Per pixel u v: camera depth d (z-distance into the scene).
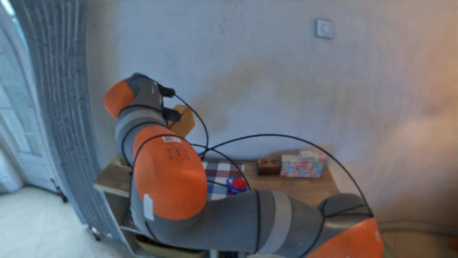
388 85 0.945
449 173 1.119
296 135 1.112
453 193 1.184
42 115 1.031
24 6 0.785
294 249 0.336
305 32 0.914
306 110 1.056
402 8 0.773
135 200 0.322
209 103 1.088
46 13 0.794
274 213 0.346
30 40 0.866
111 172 1.010
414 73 0.888
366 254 0.295
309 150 1.138
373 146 1.094
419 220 1.327
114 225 1.275
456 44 0.813
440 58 0.842
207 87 1.058
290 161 1.006
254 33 0.942
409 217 1.323
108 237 1.396
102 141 1.242
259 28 0.931
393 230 1.367
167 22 0.951
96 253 1.201
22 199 1.568
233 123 1.117
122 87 0.596
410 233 1.334
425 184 1.176
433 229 1.333
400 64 0.885
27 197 1.595
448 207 1.241
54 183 1.643
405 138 1.049
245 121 1.107
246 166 1.128
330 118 1.059
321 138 1.105
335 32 0.892
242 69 1.011
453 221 1.292
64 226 1.362
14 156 1.602
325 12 0.860
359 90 0.984
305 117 1.070
